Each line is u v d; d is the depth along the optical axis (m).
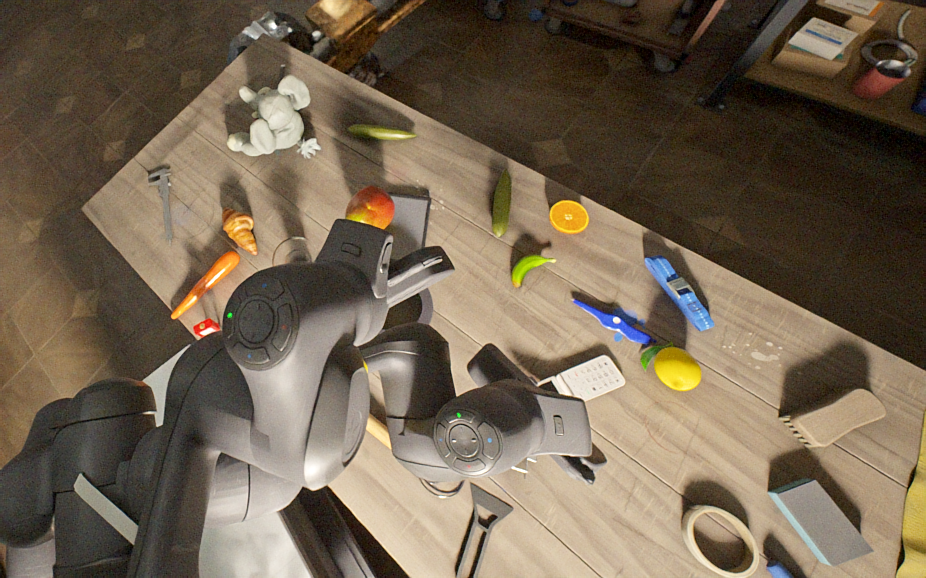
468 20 2.324
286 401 0.349
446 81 2.178
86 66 2.918
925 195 1.497
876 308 1.391
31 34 3.251
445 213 1.084
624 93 1.926
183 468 0.397
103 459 0.497
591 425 0.827
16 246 2.346
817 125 1.680
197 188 1.299
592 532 0.759
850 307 1.407
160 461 0.402
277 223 1.182
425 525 0.817
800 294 1.453
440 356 0.611
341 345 0.389
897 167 1.554
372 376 0.954
